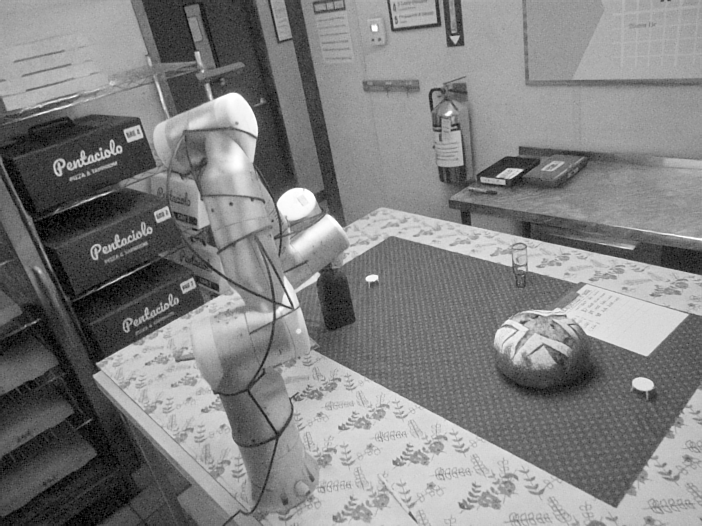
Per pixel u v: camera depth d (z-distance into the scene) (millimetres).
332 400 1407
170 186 2695
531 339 1286
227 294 2011
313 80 3482
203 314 1913
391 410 1337
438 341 1542
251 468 1117
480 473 1132
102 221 2295
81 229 2248
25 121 2419
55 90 2054
